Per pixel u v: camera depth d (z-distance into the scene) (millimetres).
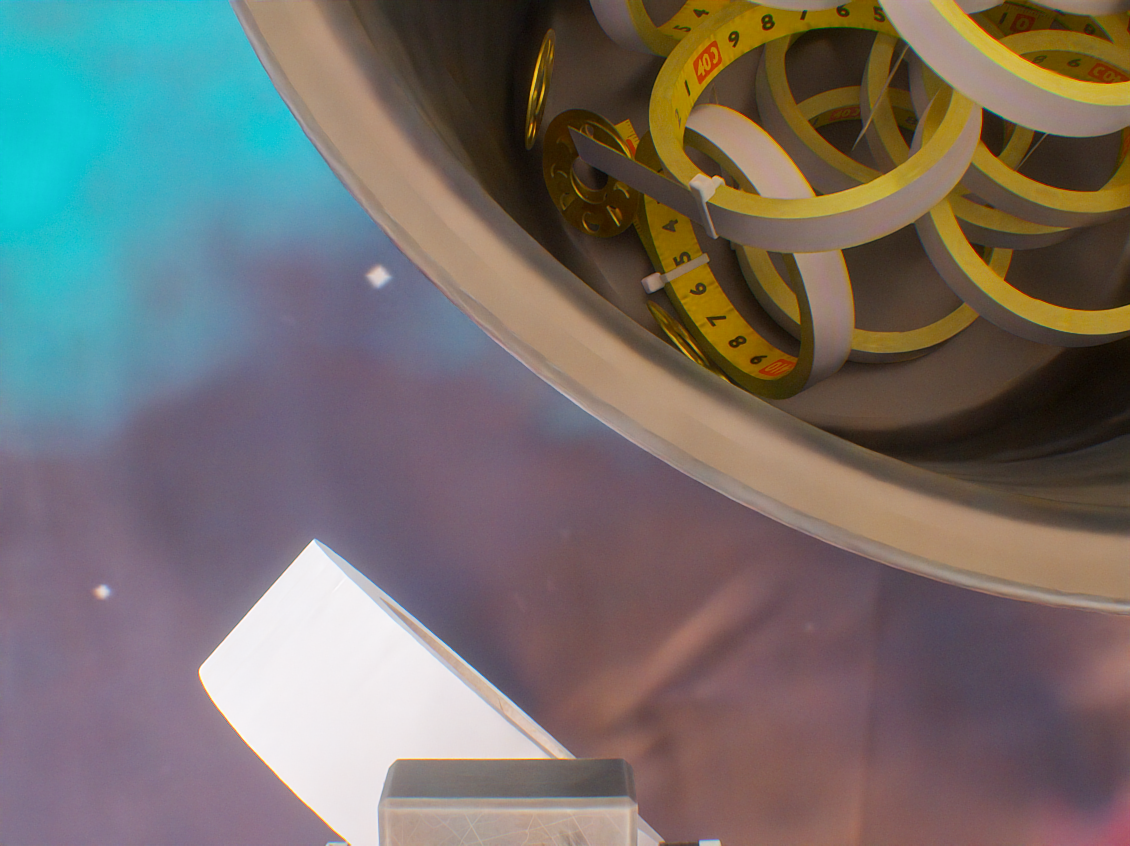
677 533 497
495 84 465
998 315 409
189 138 511
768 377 462
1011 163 465
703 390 238
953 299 497
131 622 494
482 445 500
